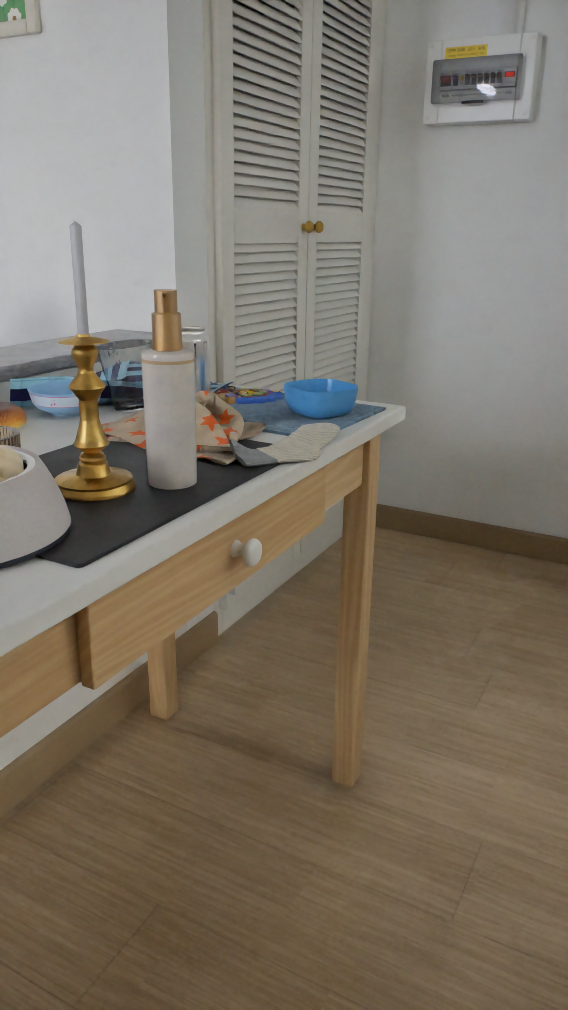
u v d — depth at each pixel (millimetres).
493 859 1299
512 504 2507
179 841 1327
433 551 2552
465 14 2151
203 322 1689
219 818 1380
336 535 2612
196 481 843
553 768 1524
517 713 1697
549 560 2491
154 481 823
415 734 1620
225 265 1689
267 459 919
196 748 1565
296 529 1016
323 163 2019
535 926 1174
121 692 1635
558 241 2210
